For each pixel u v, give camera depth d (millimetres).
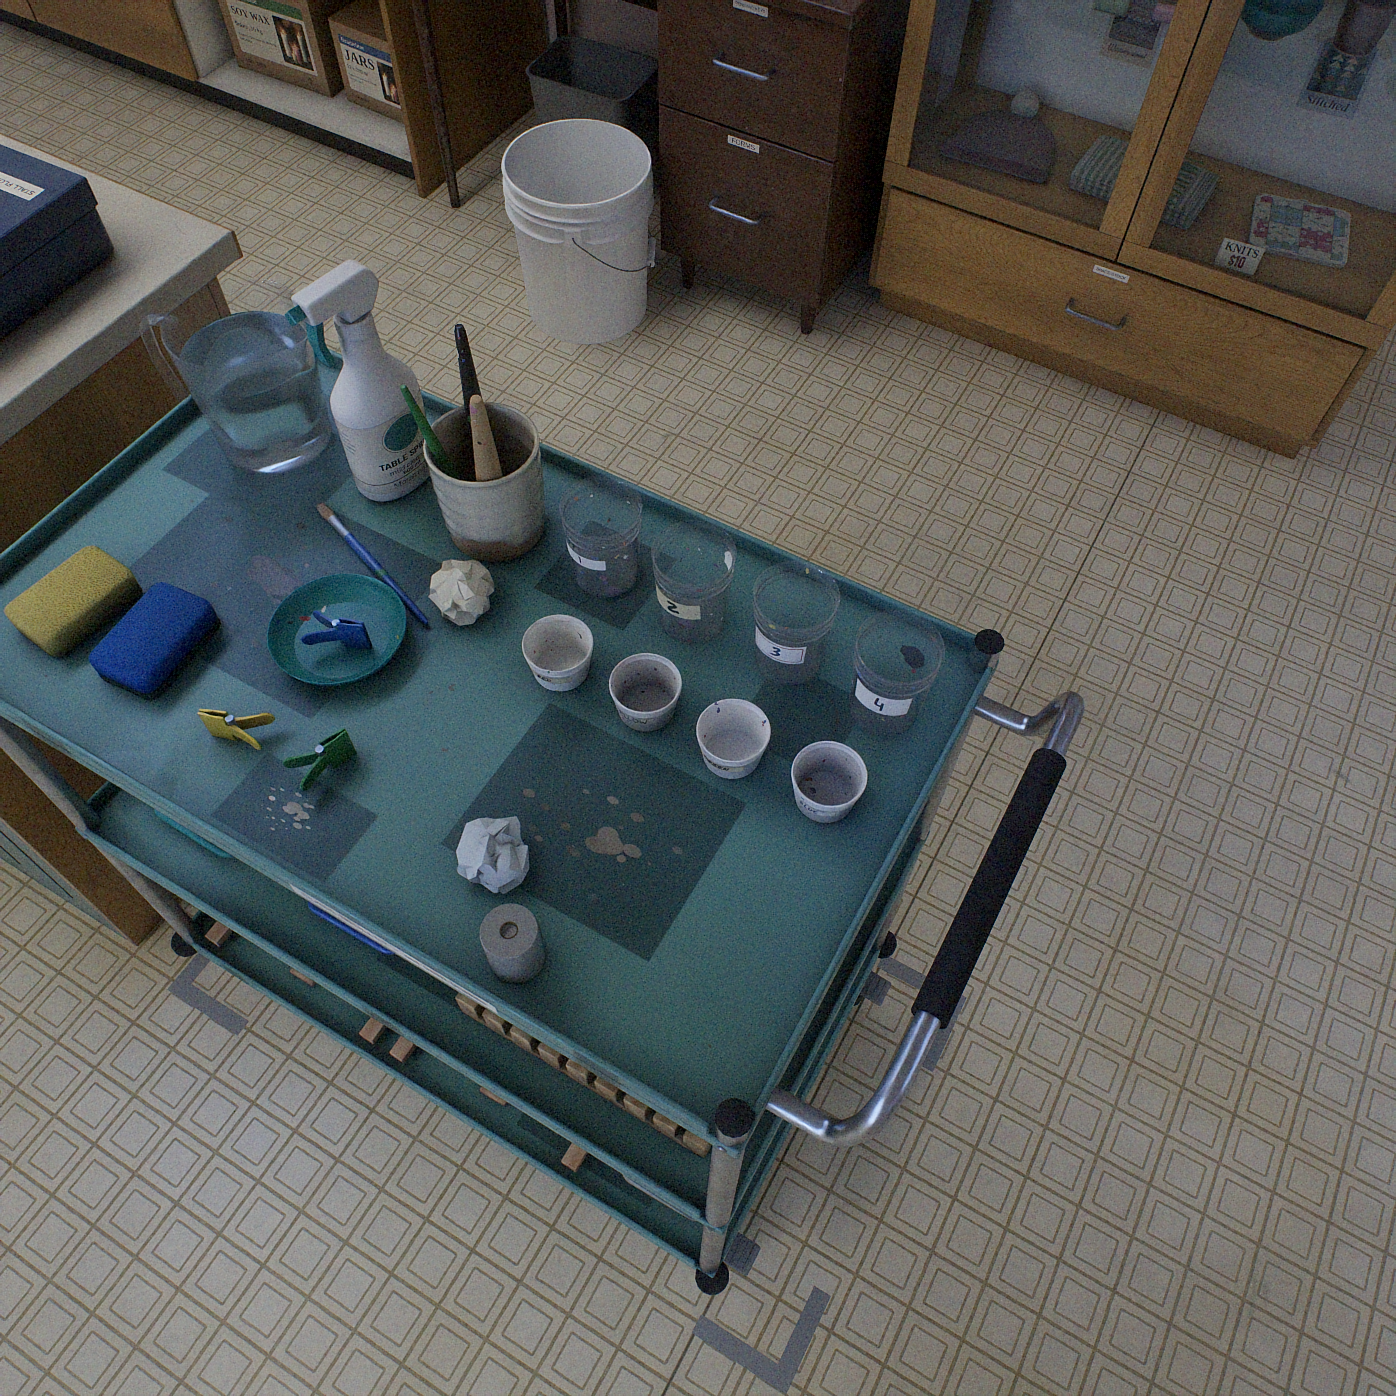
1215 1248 1598
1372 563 2278
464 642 1071
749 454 2410
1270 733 2058
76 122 3022
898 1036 1751
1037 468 2403
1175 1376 1513
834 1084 1710
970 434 2453
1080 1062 1734
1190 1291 1568
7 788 1429
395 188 2890
